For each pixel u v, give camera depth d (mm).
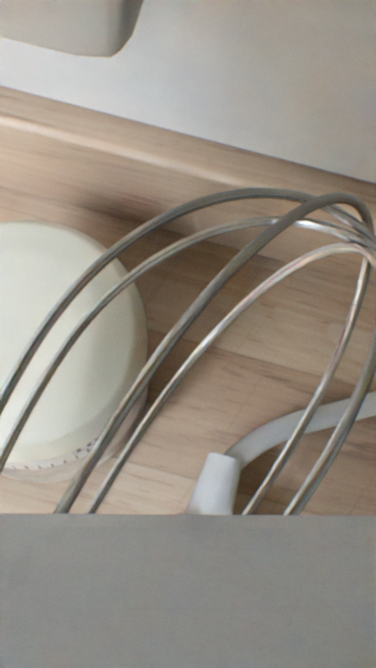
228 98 239
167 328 307
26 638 71
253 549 84
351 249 147
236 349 305
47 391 238
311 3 195
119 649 69
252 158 267
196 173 267
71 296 136
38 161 287
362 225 150
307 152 255
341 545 85
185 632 71
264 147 259
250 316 308
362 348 306
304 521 91
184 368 174
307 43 208
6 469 266
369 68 211
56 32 145
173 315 308
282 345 306
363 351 306
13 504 292
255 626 72
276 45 212
